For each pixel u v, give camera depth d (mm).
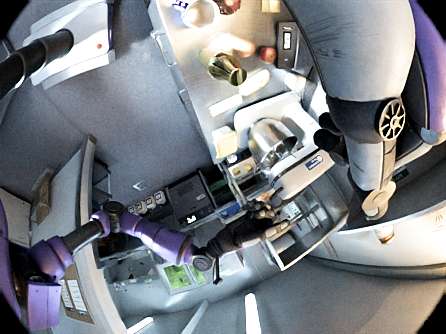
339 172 833
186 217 2256
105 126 1138
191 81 452
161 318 1655
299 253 753
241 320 1102
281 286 1569
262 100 693
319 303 741
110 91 915
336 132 137
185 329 1025
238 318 1174
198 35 319
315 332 421
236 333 851
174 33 284
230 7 246
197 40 332
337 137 122
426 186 146
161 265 2510
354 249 814
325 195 1089
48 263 121
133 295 2108
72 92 667
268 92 660
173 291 2225
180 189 2497
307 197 1412
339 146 118
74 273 463
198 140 2064
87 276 445
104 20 329
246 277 2229
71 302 325
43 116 556
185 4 178
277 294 1395
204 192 2417
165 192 2806
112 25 447
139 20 574
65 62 352
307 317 651
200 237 2607
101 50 474
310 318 616
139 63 878
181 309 1974
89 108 890
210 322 1259
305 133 693
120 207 533
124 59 775
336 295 683
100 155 1346
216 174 3223
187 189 2481
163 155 1953
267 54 409
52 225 666
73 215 693
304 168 551
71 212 707
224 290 2147
